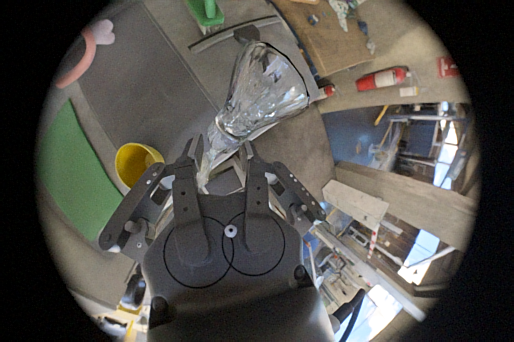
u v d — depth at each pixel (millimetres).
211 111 218
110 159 153
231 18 149
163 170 56
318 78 927
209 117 221
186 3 89
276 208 1504
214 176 919
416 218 646
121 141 157
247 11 149
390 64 354
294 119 1268
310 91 284
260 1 141
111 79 103
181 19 113
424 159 3750
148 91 153
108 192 161
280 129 1244
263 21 162
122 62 101
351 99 860
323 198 1976
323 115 1409
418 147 2589
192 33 139
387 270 1625
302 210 62
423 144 2301
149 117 172
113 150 152
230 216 50
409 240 2399
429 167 3226
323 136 1515
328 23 232
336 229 2909
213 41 154
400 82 344
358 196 1276
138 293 865
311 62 338
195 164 78
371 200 1099
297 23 216
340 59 306
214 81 200
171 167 64
